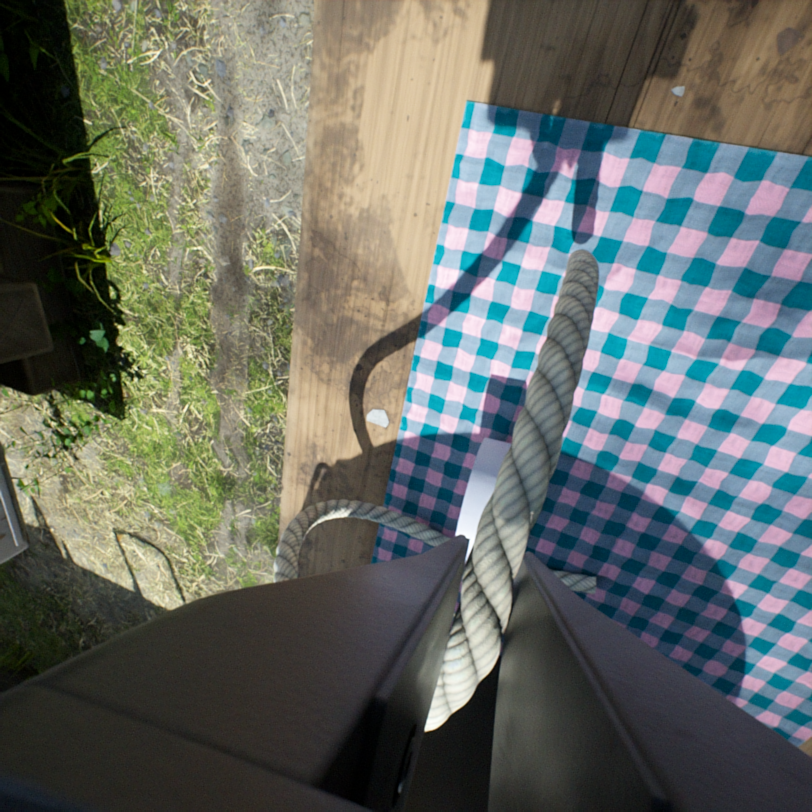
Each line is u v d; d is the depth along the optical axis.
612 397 0.235
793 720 0.279
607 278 0.213
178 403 1.554
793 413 0.211
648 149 0.189
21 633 2.841
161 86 1.118
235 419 1.495
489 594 0.087
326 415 0.303
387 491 0.311
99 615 2.406
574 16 0.181
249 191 1.153
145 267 1.362
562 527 0.277
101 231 1.361
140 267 1.363
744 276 0.196
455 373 0.259
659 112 0.184
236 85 1.057
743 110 0.176
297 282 0.270
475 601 0.087
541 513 0.278
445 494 0.296
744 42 0.169
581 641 0.050
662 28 0.174
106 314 1.492
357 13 0.204
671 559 0.261
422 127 0.214
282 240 1.178
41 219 1.214
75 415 1.763
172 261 1.314
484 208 0.219
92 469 1.882
